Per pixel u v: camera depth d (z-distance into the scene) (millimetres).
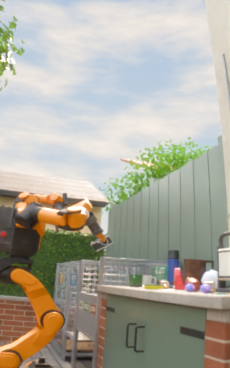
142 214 3254
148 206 3141
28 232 1982
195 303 1018
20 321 3468
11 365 1659
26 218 1852
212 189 2181
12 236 1949
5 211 2014
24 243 1961
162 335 1226
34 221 1931
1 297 3519
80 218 1787
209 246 2066
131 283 1926
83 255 4106
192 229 2309
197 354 979
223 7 2406
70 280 2960
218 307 902
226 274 1218
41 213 1842
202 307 982
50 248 4045
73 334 2489
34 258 3948
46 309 1895
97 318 2021
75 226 1775
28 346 1773
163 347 1193
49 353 2972
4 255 3873
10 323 3432
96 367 1853
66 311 2889
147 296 1362
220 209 2041
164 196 2853
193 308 1077
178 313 1159
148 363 1269
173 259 2145
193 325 1049
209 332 954
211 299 944
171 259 2150
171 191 2754
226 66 2256
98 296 2082
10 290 3724
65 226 1770
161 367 1163
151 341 1297
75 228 1775
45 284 3853
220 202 2057
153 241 2879
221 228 1988
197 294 1030
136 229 3313
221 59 2334
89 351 2909
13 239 1947
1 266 1906
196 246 2219
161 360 1179
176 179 2701
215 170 2191
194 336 1021
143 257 3010
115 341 1671
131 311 1566
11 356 1682
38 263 3935
